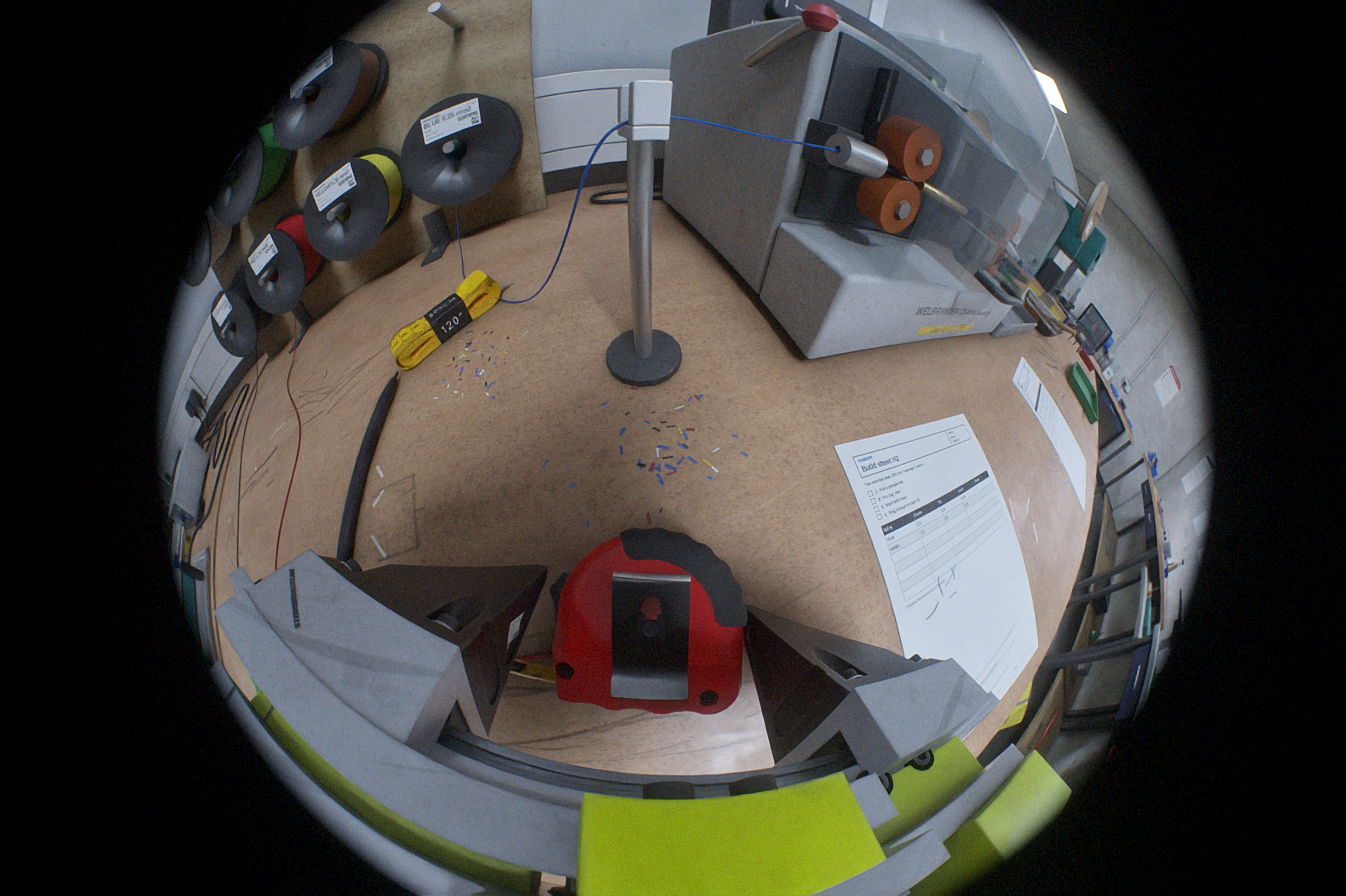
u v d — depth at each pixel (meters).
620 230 0.264
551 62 0.158
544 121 0.219
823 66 0.059
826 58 0.054
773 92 0.091
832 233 0.148
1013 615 0.100
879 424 0.164
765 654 0.078
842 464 0.148
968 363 0.217
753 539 0.127
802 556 0.124
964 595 0.112
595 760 0.073
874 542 0.128
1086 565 0.809
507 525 0.121
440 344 0.171
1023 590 0.108
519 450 0.139
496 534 0.118
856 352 0.195
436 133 0.117
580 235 0.257
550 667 0.088
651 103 0.053
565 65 0.171
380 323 0.188
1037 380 0.243
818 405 0.167
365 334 0.181
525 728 0.076
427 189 0.163
